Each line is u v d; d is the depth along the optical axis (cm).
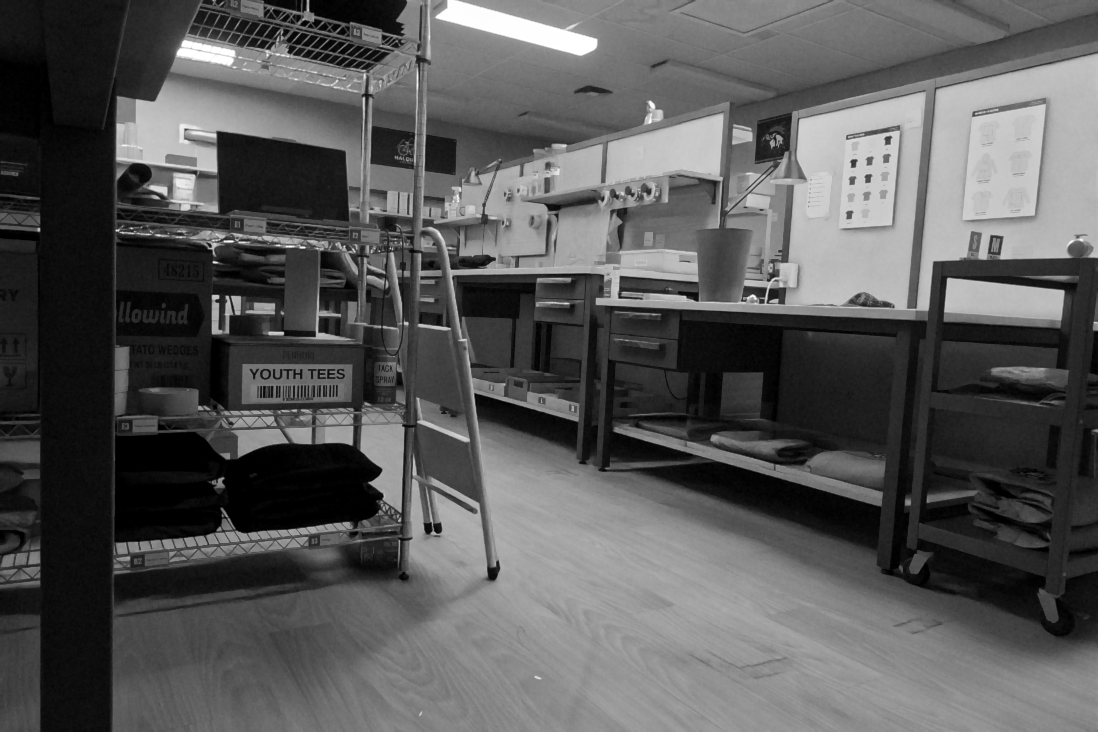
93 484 55.1
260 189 193.5
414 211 190.7
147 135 717.9
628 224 442.1
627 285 359.2
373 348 197.6
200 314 180.7
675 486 320.5
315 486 188.6
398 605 181.6
